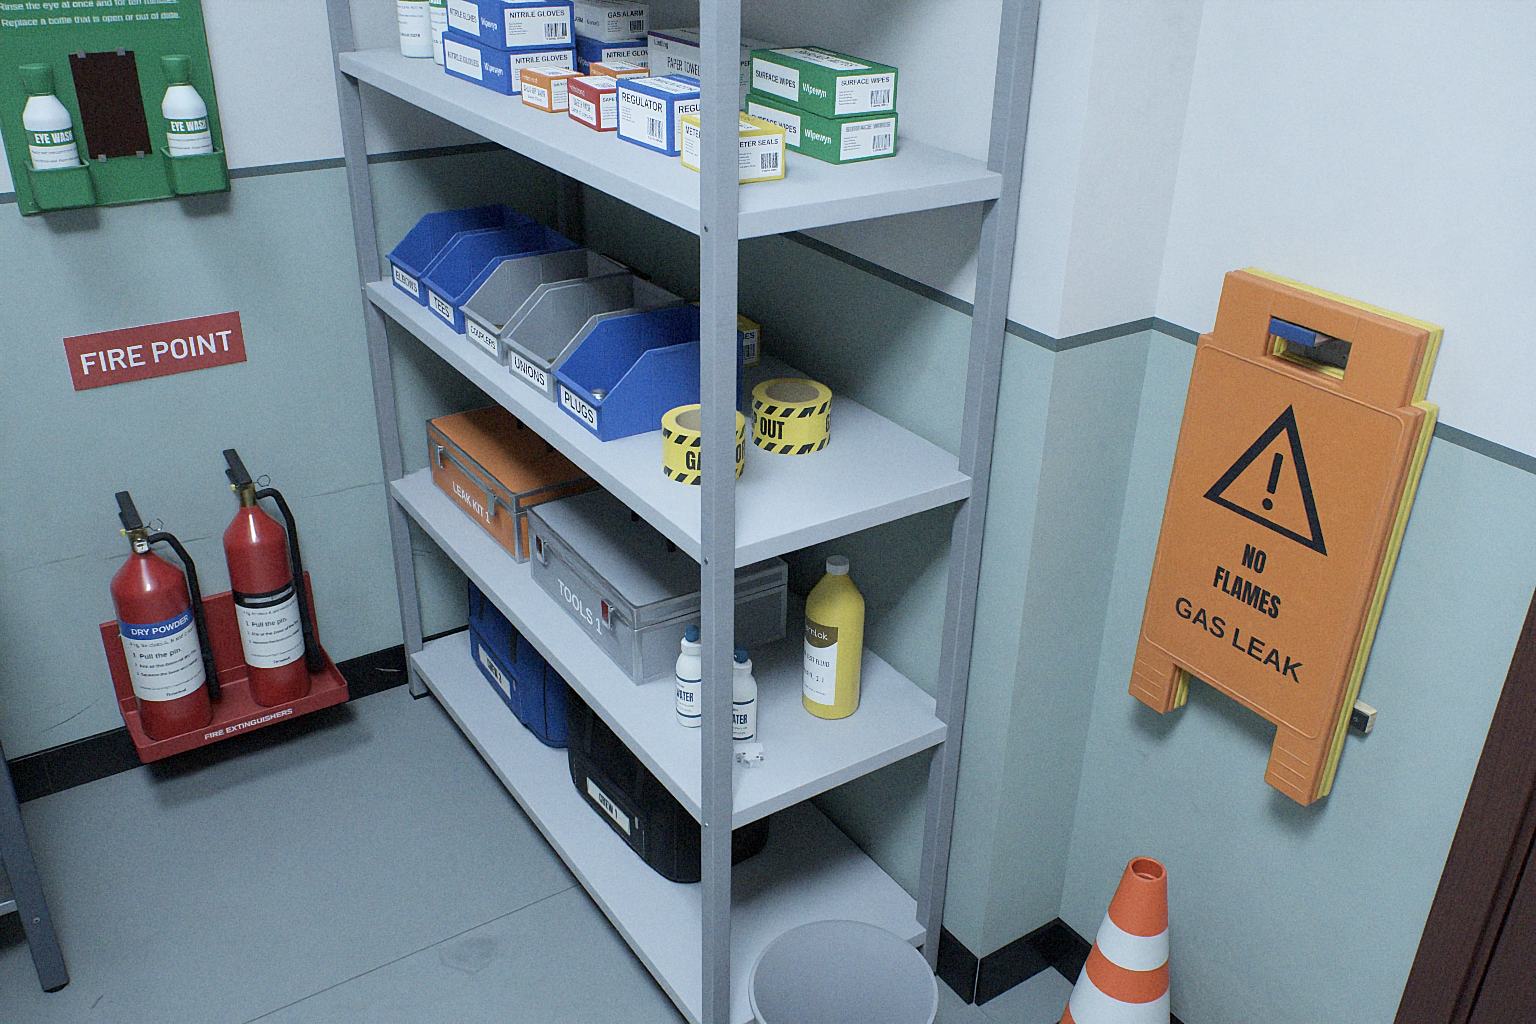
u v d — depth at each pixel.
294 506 2.745
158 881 2.476
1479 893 1.603
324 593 2.861
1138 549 1.950
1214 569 1.751
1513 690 1.505
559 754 2.644
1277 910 1.896
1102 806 2.152
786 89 1.743
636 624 2.078
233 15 2.326
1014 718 2.009
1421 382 1.497
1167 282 1.789
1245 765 1.880
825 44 1.976
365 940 2.360
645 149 1.749
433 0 2.231
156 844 2.563
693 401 1.999
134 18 2.234
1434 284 1.483
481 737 2.687
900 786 2.295
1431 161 1.453
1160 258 1.782
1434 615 1.581
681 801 1.920
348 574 2.875
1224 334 1.661
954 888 2.234
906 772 2.269
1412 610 1.604
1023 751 2.057
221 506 2.659
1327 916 1.824
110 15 2.213
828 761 1.972
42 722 2.628
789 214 1.518
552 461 2.530
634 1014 2.230
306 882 2.483
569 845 2.412
